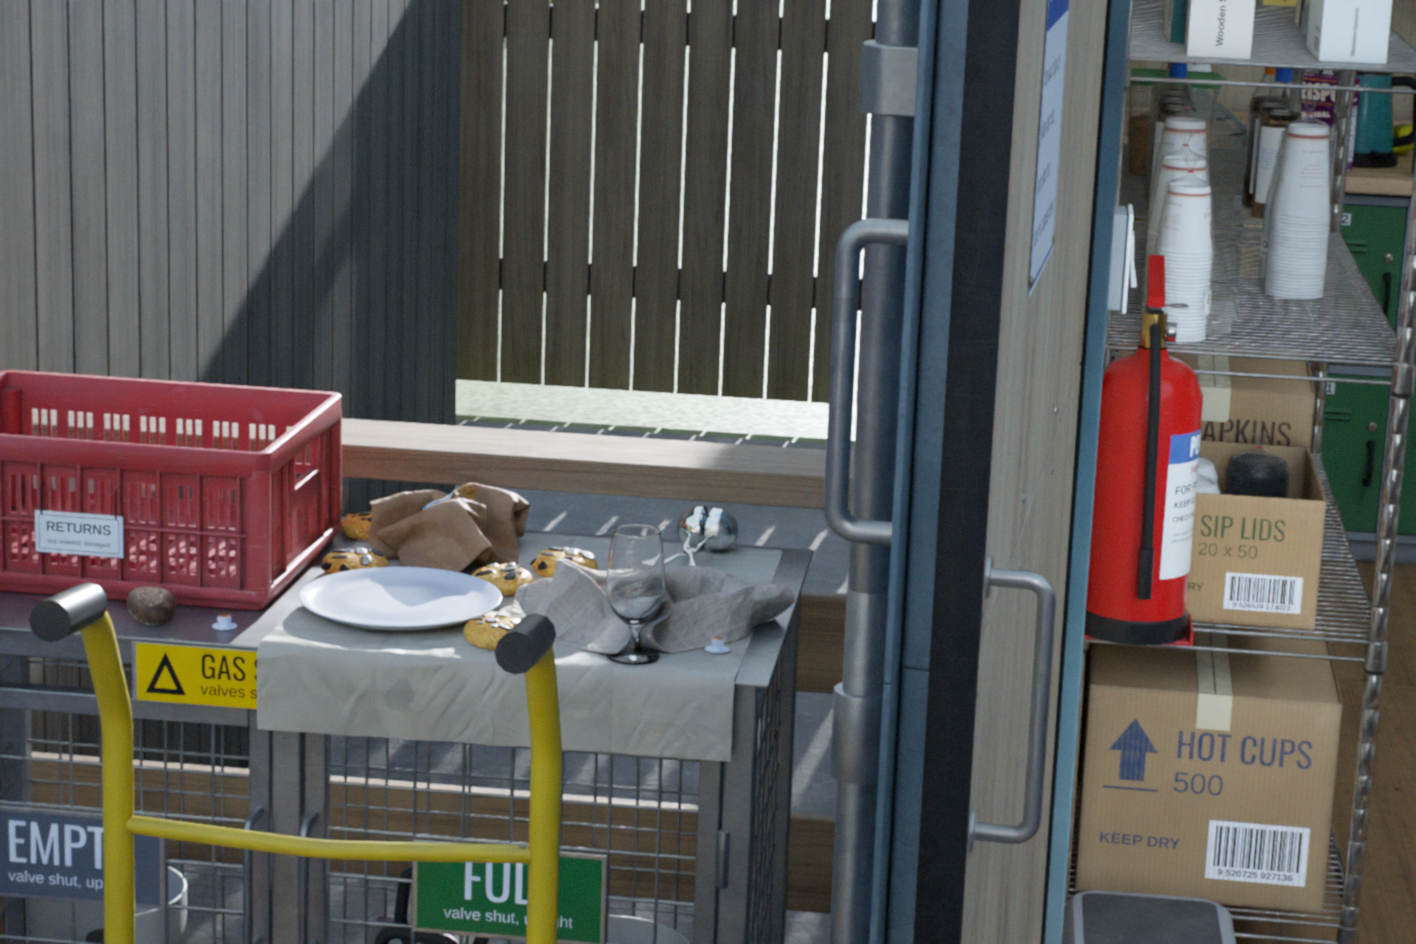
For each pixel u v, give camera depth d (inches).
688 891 136.77
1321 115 254.62
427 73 240.29
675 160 306.07
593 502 272.74
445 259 252.57
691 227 307.60
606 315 311.12
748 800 111.49
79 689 114.70
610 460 130.25
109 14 159.23
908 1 83.30
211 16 178.30
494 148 308.26
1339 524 184.22
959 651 80.05
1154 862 164.59
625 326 311.15
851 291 79.37
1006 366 83.50
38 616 83.38
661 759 112.11
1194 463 151.50
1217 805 163.20
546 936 90.22
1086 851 165.05
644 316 310.61
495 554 122.15
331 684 111.63
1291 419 170.47
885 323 85.60
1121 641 152.55
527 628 82.84
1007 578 82.55
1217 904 159.53
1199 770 162.88
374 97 222.21
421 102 238.75
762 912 126.06
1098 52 116.03
